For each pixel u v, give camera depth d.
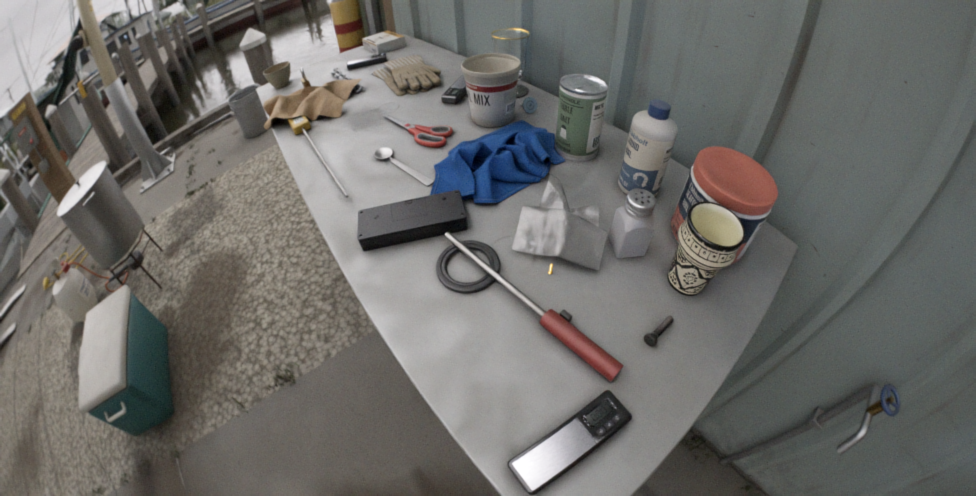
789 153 0.472
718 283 0.466
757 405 0.764
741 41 0.445
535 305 0.436
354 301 1.439
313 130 0.778
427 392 0.380
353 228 0.553
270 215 1.813
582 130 0.609
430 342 0.422
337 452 1.020
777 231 0.532
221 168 2.194
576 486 0.307
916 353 0.335
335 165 0.672
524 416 0.361
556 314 0.422
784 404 0.679
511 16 0.831
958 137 0.183
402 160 0.671
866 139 0.341
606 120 0.758
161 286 1.447
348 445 1.041
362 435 1.069
